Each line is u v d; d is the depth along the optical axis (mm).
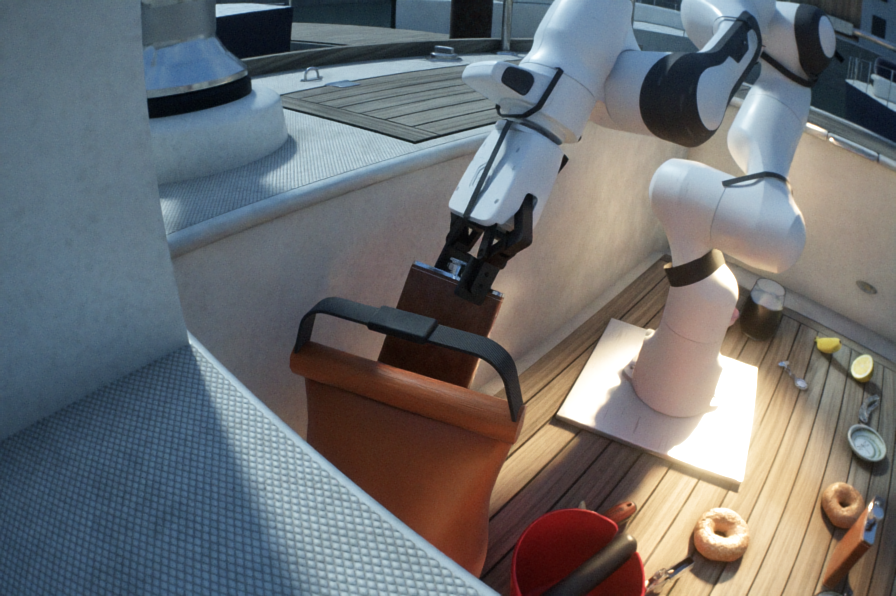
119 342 260
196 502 208
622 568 550
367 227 585
